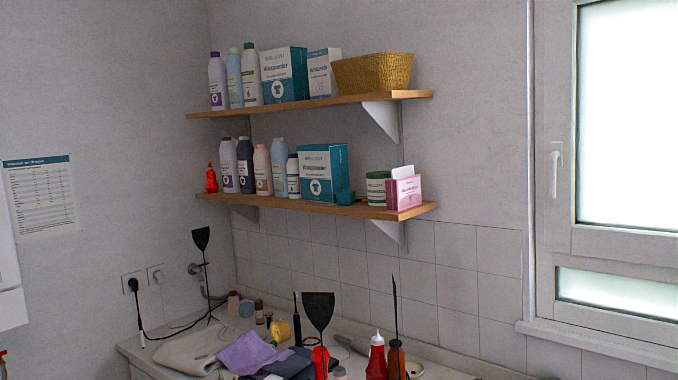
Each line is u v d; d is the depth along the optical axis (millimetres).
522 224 1356
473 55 1373
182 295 2184
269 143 2063
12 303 1440
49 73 1738
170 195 2114
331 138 1808
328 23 1724
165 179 2093
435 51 1453
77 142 1818
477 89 1381
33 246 1726
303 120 1896
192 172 2191
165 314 2125
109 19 1886
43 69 1723
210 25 2213
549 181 1264
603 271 1274
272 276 2193
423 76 1495
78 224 1830
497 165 1378
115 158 1927
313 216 1936
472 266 1478
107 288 1929
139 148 1999
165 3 2056
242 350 1694
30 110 1699
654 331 1217
